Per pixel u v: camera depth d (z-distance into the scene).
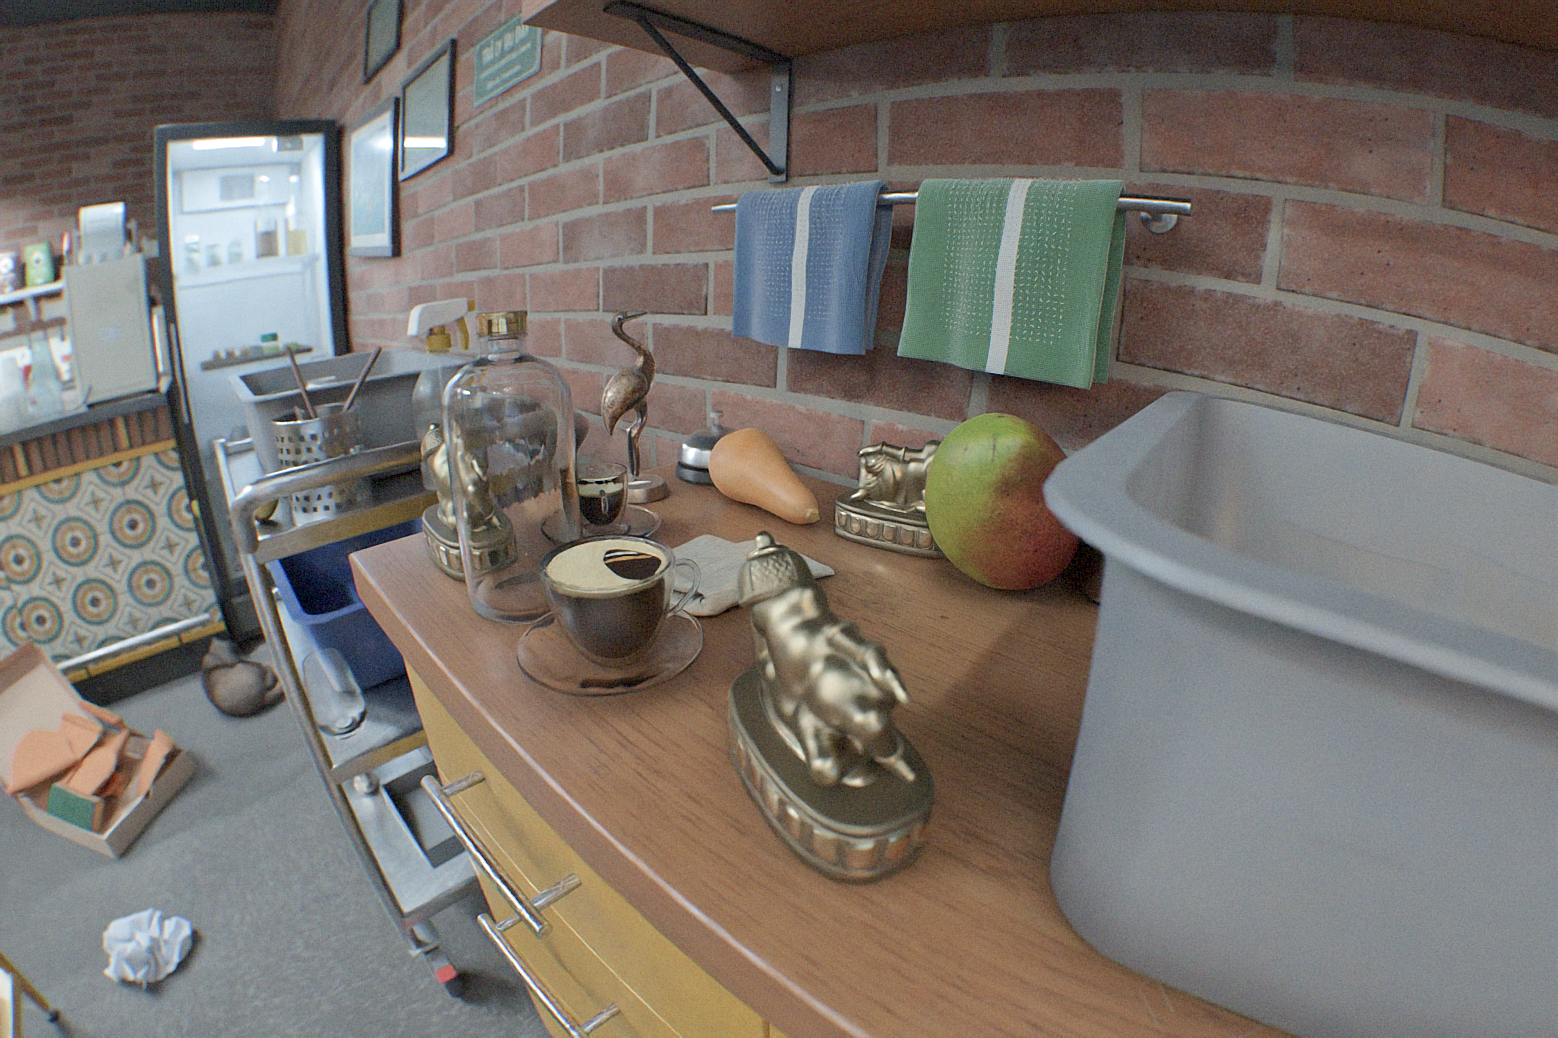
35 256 1.793
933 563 0.475
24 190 1.681
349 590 1.152
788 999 0.174
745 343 0.693
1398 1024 0.104
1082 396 0.476
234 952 0.807
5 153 1.515
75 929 0.690
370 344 1.673
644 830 0.230
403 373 0.785
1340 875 0.113
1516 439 0.266
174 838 0.999
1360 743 0.105
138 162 2.162
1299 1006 0.126
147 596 1.420
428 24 1.051
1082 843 0.175
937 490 0.390
